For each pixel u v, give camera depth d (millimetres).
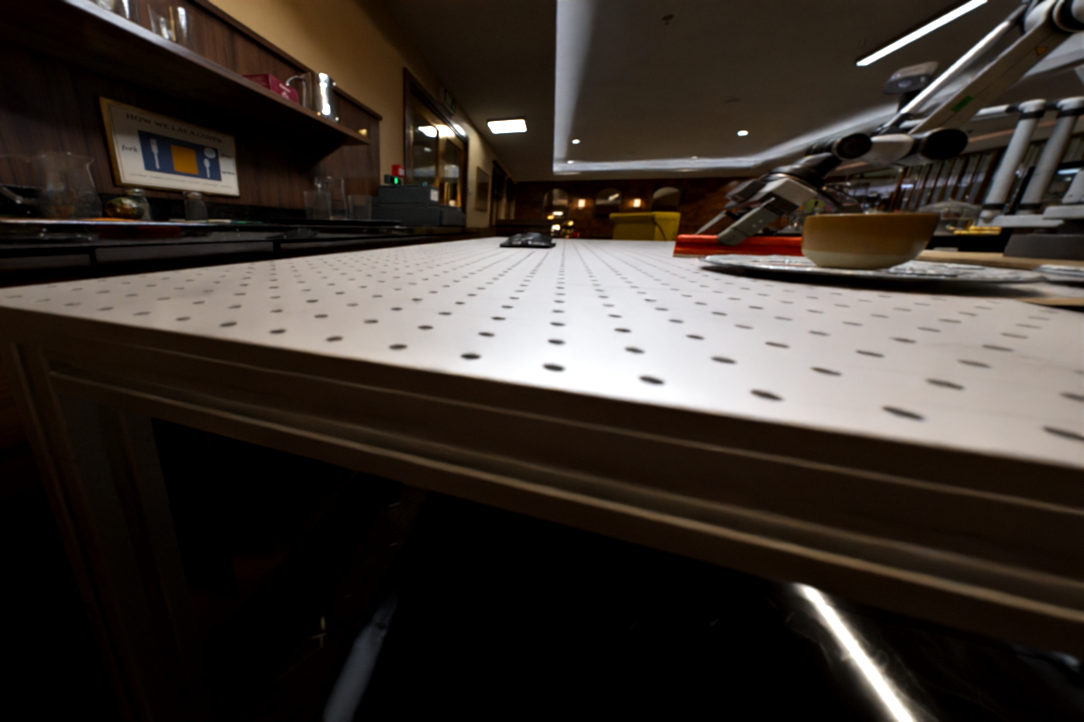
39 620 295
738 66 2820
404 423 121
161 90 793
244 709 493
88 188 713
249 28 1012
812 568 90
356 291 217
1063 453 65
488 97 3083
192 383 153
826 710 501
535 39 2130
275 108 903
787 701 510
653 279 293
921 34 2253
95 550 225
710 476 83
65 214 674
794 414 78
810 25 2250
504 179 6191
